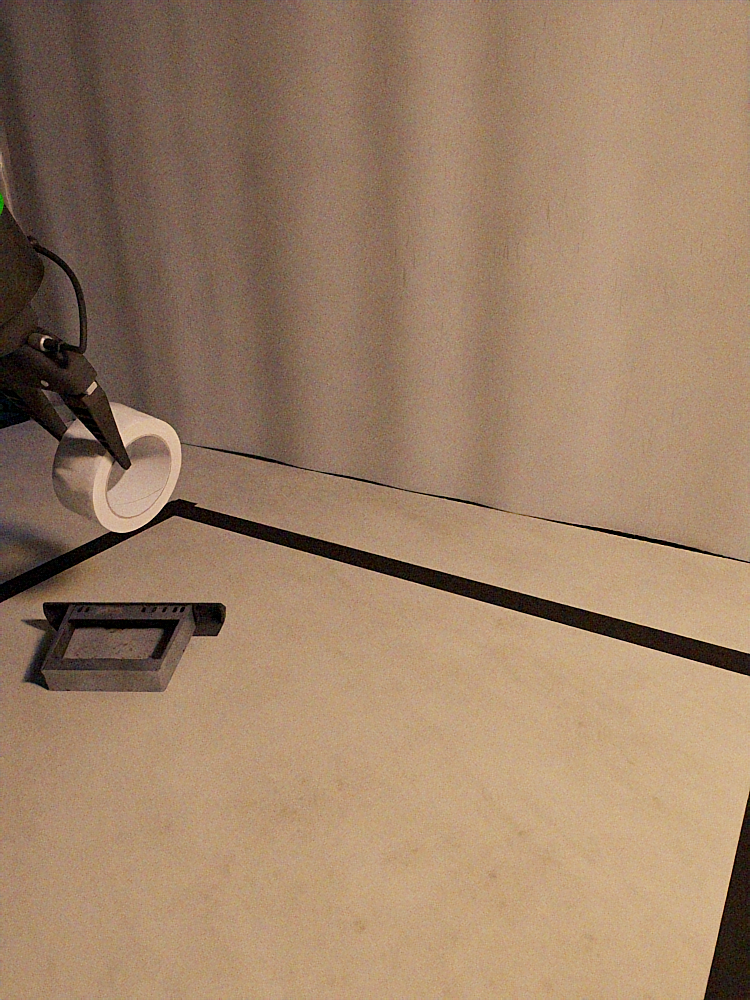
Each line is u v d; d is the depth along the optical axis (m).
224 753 0.606
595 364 0.898
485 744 0.608
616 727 0.623
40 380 0.547
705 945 0.447
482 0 0.828
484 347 0.964
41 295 1.401
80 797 0.566
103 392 0.572
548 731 0.620
